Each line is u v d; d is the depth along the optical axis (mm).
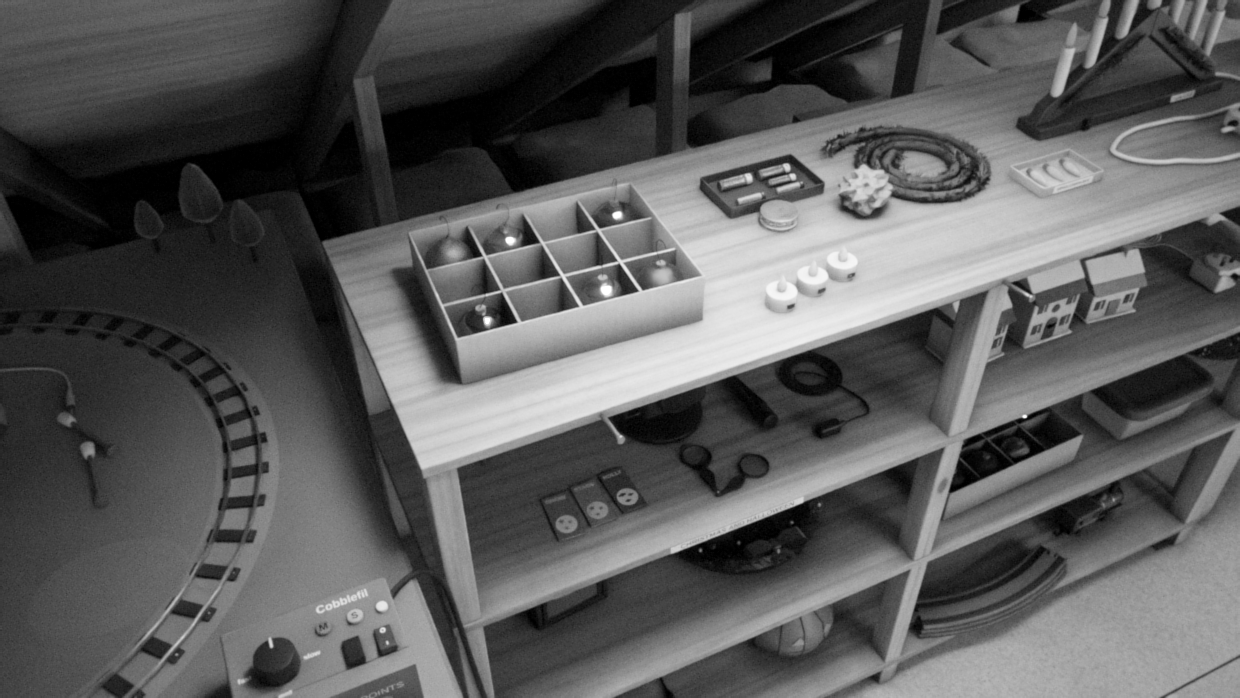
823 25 3353
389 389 1131
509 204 1413
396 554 1134
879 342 1619
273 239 1600
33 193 2024
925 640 1866
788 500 1373
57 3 1239
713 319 1220
